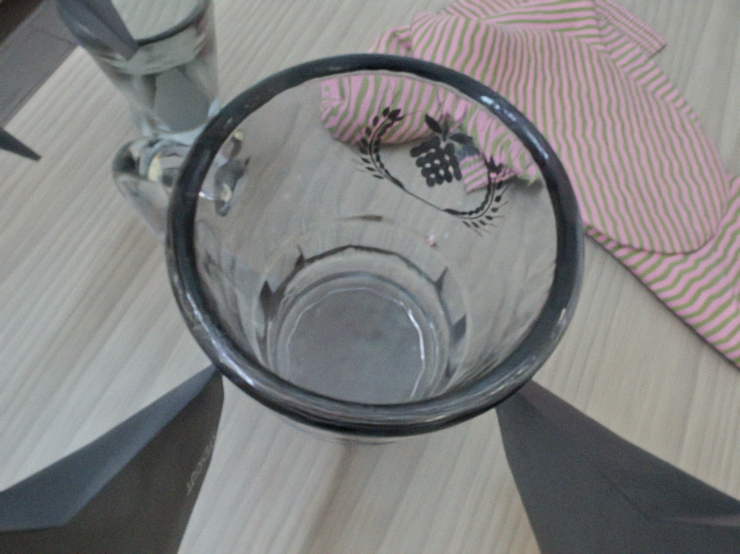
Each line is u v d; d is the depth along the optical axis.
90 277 0.217
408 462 0.197
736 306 0.211
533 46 0.249
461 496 0.194
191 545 0.182
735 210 0.245
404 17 0.281
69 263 0.218
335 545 0.185
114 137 0.242
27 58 1.358
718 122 0.268
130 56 0.120
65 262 0.218
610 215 0.228
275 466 0.194
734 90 0.277
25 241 0.221
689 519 0.065
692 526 0.060
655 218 0.232
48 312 0.210
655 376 0.215
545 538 0.098
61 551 0.066
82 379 0.201
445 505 0.192
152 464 0.088
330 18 0.278
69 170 0.235
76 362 0.203
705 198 0.241
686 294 0.217
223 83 0.258
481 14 0.282
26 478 0.076
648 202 0.237
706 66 0.282
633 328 0.223
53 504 0.070
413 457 0.198
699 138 0.256
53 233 0.223
